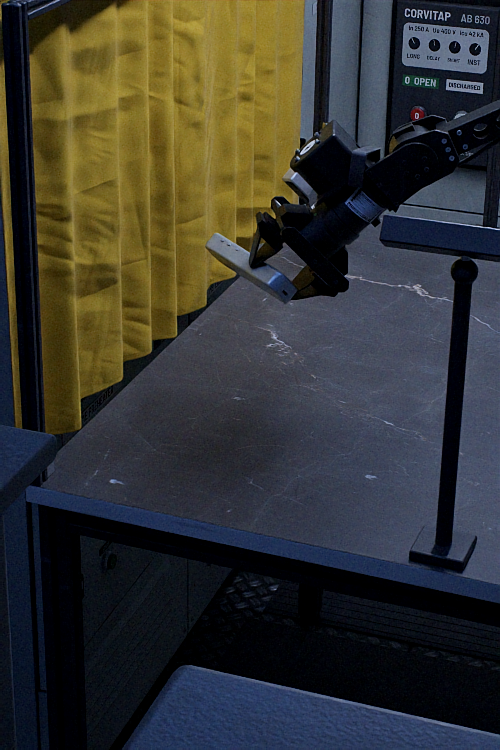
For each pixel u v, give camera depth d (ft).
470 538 5.881
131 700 8.771
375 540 5.934
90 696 8.140
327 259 6.281
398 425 6.747
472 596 5.744
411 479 6.342
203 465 6.417
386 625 10.089
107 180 6.654
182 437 6.624
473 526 6.033
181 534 6.092
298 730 1.702
